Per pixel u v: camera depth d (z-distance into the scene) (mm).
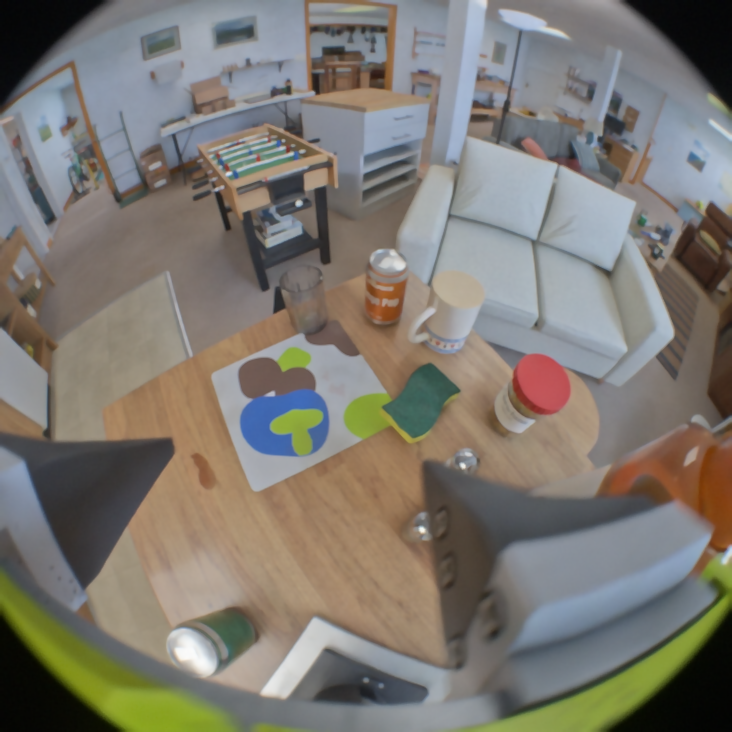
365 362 494
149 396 450
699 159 2713
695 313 2034
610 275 1467
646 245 1742
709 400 1476
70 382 1472
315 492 386
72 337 1675
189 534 340
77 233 2548
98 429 1326
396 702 208
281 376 477
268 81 2894
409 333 469
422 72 3555
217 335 1691
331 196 2316
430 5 2627
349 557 340
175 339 1671
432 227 1213
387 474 401
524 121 2139
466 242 1490
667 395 1513
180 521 348
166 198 2732
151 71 1919
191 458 400
